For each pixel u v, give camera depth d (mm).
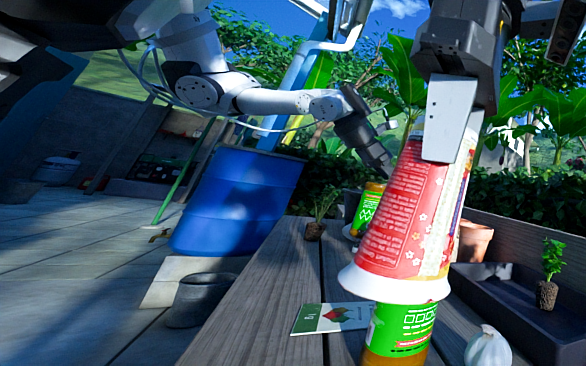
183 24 524
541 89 5220
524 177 1604
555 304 488
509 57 11592
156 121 4589
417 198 147
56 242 2072
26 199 2836
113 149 3864
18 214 2504
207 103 552
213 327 256
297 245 568
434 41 136
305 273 427
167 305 1517
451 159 149
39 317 1261
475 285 408
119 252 2100
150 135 4503
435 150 151
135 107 4461
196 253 1601
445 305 403
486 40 150
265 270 410
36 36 299
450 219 155
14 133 3499
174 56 533
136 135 4435
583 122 5375
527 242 643
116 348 1163
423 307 248
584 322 429
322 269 468
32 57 284
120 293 1567
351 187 2843
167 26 514
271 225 1911
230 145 1765
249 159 1788
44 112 3720
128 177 4072
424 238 143
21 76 289
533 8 206
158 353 1178
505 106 5451
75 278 1635
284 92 616
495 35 167
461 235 660
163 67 525
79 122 4097
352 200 799
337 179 2804
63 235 2224
